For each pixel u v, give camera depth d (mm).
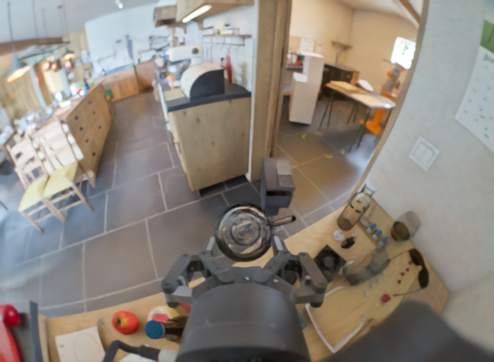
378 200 604
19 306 166
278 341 59
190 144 1278
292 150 2267
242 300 83
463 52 141
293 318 81
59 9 889
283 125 2745
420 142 375
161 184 1794
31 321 163
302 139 2473
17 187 1623
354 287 395
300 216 1566
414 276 383
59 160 1342
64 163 1403
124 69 3590
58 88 5696
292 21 2636
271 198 1334
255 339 59
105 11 2165
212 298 88
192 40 2068
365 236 506
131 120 2954
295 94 2453
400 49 2451
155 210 1561
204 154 1401
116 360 230
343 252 472
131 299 988
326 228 532
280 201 1365
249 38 974
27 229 1160
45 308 689
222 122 1281
